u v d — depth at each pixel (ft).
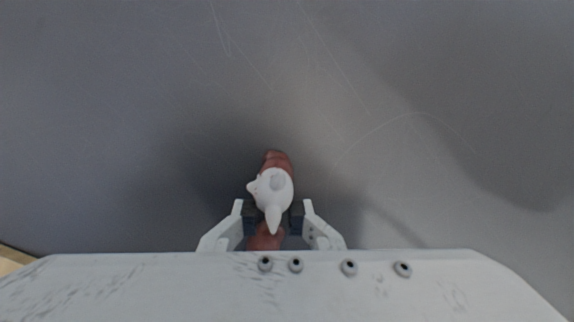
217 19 0.514
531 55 0.547
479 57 0.544
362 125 0.557
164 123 0.541
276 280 0.229
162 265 0.240
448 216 0.596
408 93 0.550
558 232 0.613
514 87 0.556
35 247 0.571
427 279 0.236
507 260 0.619
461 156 0.576
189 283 0.222
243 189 0.569
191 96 0.535
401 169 0.575
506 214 0.601
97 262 0.241
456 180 0.584
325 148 0.562
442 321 0.198
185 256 0.255
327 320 0.195
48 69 0.517
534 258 0.621
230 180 0.565
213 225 0.579
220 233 0.320
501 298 0.220
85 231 0.570
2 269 0.534
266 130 0.551
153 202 0.566
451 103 0.557
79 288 0.213
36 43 0.508
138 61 0.520
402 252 0.272
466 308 0.210
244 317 0.195
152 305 0.201
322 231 0.332
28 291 0.208
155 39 0.515
